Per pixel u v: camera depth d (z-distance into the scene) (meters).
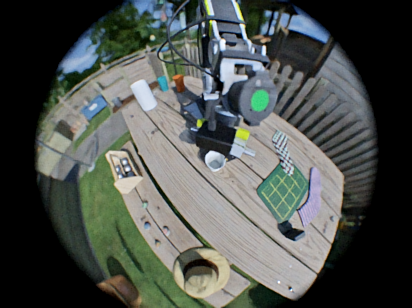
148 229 0.404
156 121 0.431
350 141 0.355
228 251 0.190
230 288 0.245
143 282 0.415
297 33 1.268
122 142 1.268
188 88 0.592
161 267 0.539
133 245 0.621
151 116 0.454
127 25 1.508
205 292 0.188
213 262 0.323
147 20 1.670
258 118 0.110
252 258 0.172
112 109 1.870
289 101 1.830
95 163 1.086
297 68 2.364
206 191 0.277
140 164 0.617
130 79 1.887
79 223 0.567
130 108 0.522
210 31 0.104
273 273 0.135
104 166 1.062
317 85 0.421
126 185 0.464
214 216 0.241
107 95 1.658
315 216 0.195
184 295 0.386
